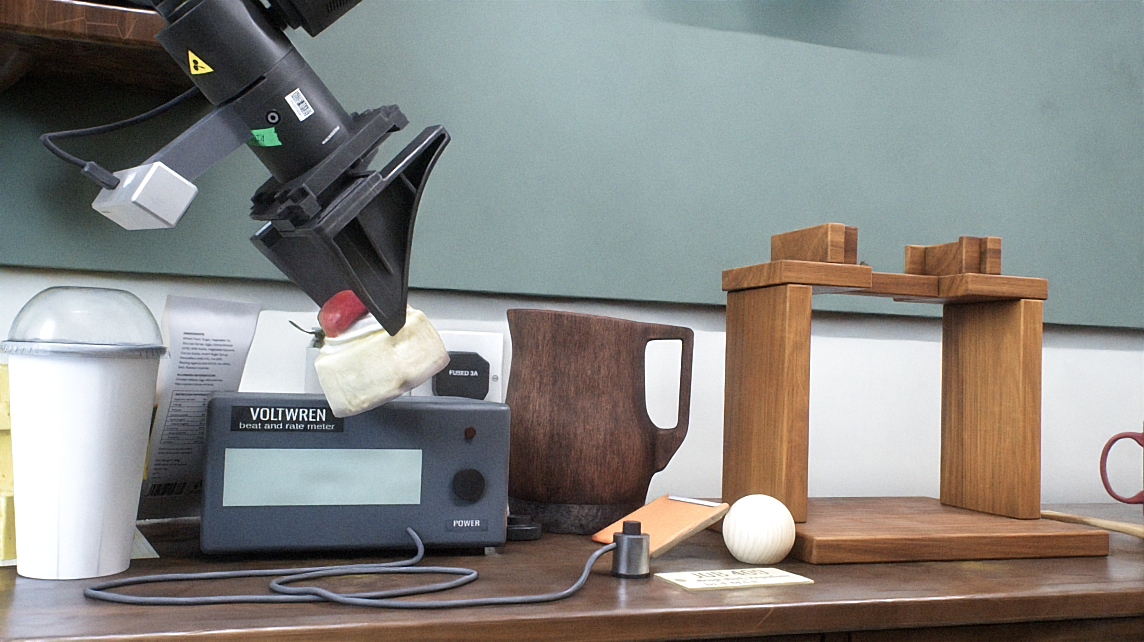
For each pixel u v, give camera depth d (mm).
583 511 834
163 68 813
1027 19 1201
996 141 1182
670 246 1049
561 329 846
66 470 606
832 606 618
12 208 860
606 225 1027
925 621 638
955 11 1169
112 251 884
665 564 718
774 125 1091
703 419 1075
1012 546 785
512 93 1001
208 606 554
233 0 570
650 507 813
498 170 994
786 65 1098
